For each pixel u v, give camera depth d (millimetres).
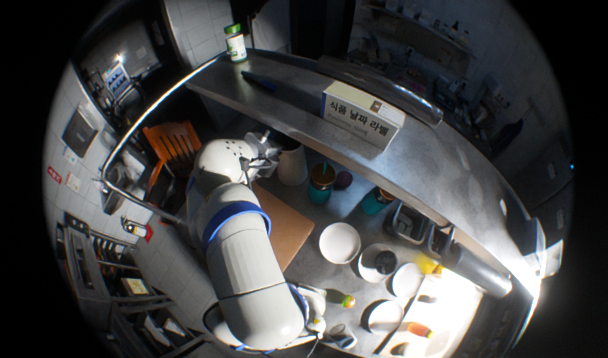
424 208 220
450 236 196
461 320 359
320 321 283
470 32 570
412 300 485
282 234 619
